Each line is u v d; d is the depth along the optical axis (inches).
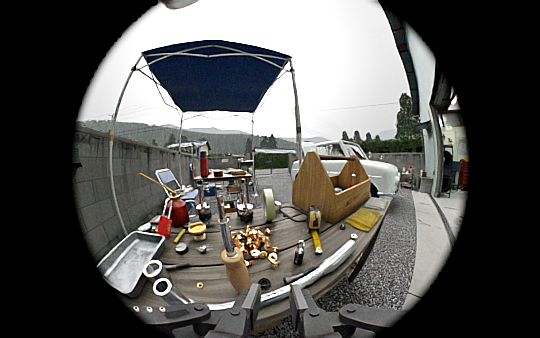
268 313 2.48
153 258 3.53
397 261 10.37
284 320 7.75
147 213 31.96
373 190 46.51
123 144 17.97
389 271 9.38
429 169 35.43
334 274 4.64
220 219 3.57
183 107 63.16
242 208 13.66
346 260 5.56
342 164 67.26
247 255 7.66
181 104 57.86
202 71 34.24
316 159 14.28
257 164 499.87
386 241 21.02
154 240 5.65
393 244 17.59
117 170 15.08
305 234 10.51
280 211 16.47
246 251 7.46
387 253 15.93
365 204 14.92
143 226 6.33
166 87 35.24
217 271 5.37
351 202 13.26
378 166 42.77
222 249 8.05
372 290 7.62
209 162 199.38
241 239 9.71
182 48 16.93
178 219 10.03
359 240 7.31
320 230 10.81
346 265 5.06
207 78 40.40
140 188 29.96
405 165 82.69
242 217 13.44
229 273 3.44
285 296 3.41
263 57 33.20
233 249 3.76
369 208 13.10
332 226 11.48
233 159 218.95
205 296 2.94
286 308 2.78
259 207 74.81
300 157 36.41
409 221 22.01
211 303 2.56
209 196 95.88
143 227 6.18
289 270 5.92
